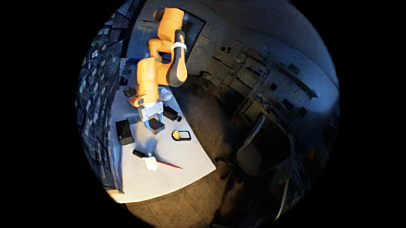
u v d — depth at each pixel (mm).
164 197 571
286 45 1561
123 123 297
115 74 350
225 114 2493
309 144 1197
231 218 527
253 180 1156
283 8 526
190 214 499
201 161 436
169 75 312
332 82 694
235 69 2868
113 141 259
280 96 1922
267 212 479
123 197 113
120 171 192
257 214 474
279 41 1681
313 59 1001
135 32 1439
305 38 743
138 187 191
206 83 2642
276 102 2010
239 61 2708
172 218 385
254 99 2009
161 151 378
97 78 128
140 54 1992
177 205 550
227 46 3007
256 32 2125
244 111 2634
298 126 1545
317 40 474
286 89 1785
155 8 1232
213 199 747
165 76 326
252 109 2528
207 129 1741
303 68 1349
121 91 492
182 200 624
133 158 274
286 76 1748
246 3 987
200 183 889
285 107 1652
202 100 2509
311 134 1231
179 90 2364
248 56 2328
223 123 2129
